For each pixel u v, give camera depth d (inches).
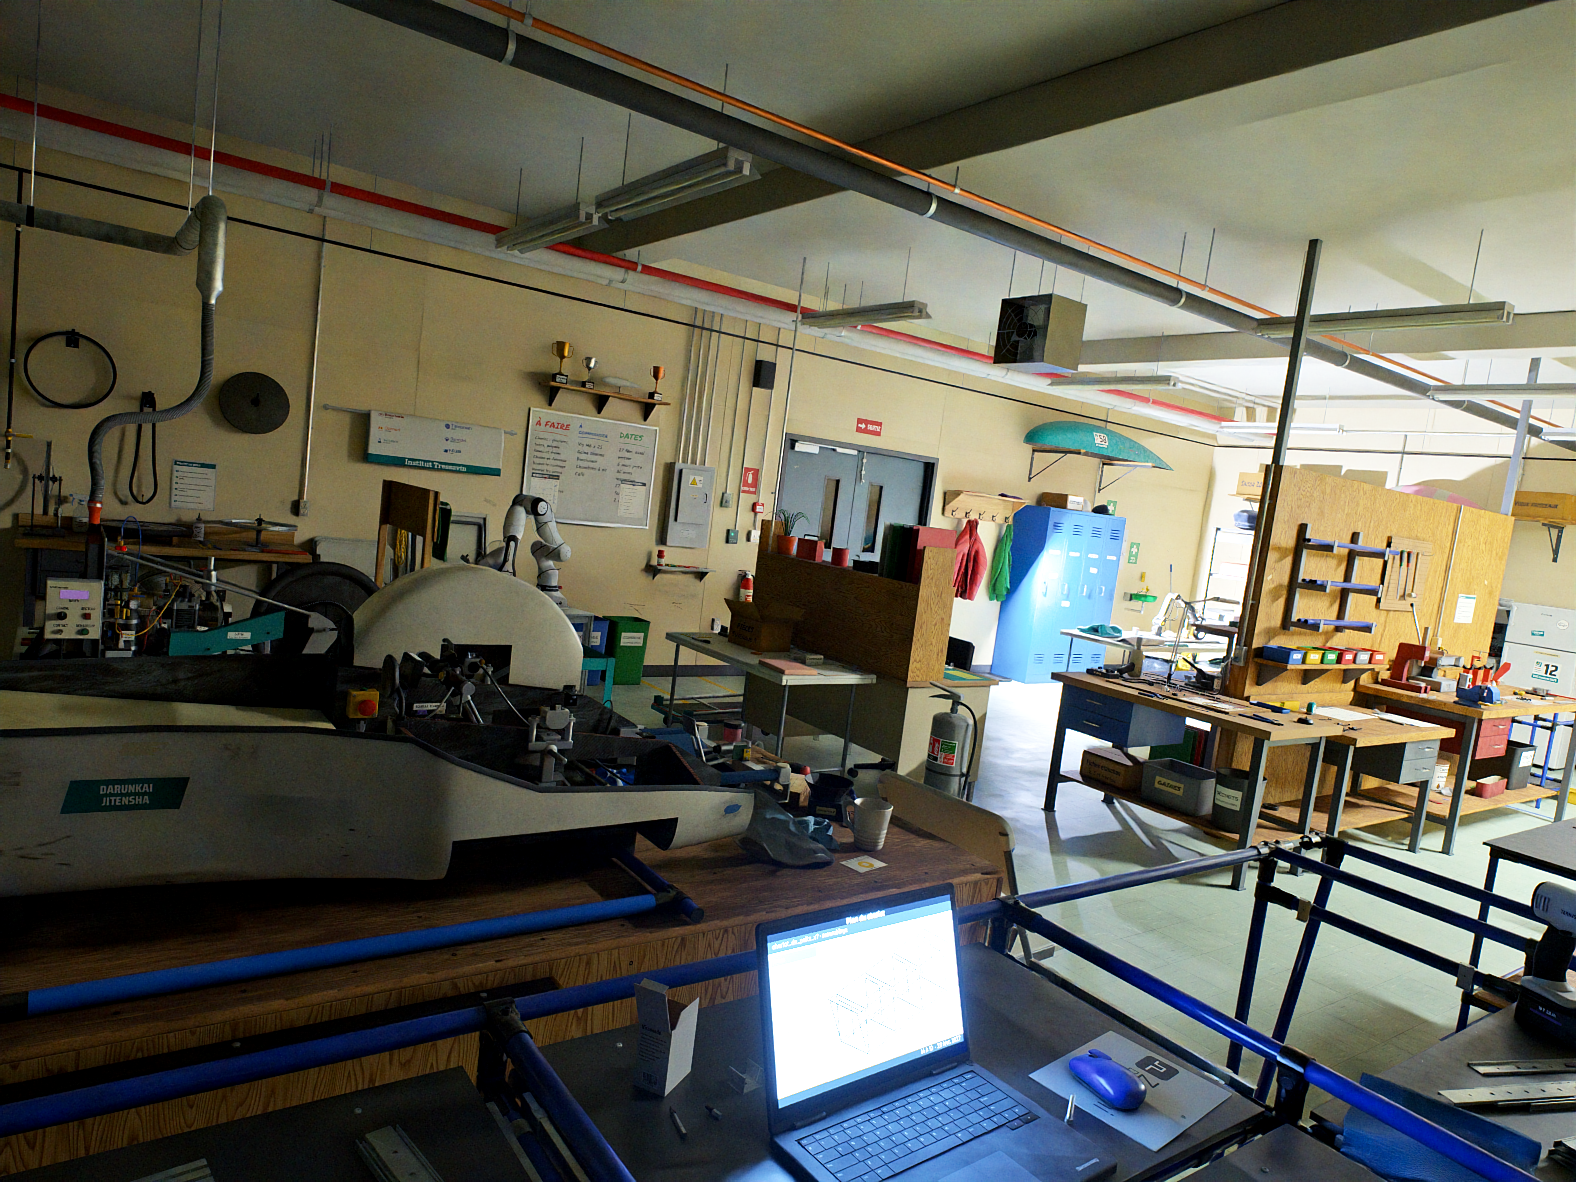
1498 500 389.10
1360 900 193.06
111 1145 53.14
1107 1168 44.66
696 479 314.92
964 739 196.85
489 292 273.87
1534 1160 50.08
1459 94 139.55
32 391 220.10
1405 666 247.60
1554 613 352.60
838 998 47.33
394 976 61.09
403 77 182.98
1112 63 141.36
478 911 71.10
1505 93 137.68
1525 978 66.50
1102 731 214.89
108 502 231.10
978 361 345.69
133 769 59.78
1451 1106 52.56
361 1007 59.79
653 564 316.05
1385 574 246.78
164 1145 39.75
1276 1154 48.31
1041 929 64.86
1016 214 176.74
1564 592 371.00
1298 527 220.83
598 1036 51.07
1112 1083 50.31
